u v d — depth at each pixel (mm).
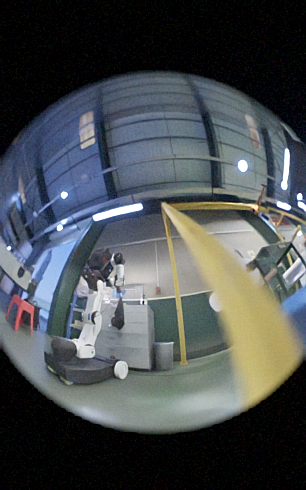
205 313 1433
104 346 827
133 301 1770
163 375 538
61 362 185
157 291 1784
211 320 1324
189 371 554
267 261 452
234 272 141
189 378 407
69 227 4085
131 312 1155
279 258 714
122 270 1163
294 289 916
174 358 997
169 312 1559
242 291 107
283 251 614
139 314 1130
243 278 125
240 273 135
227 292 124
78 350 377
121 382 347
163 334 1308
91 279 867
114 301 1794
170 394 215
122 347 835
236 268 148
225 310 125
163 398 175
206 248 221
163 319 1487
